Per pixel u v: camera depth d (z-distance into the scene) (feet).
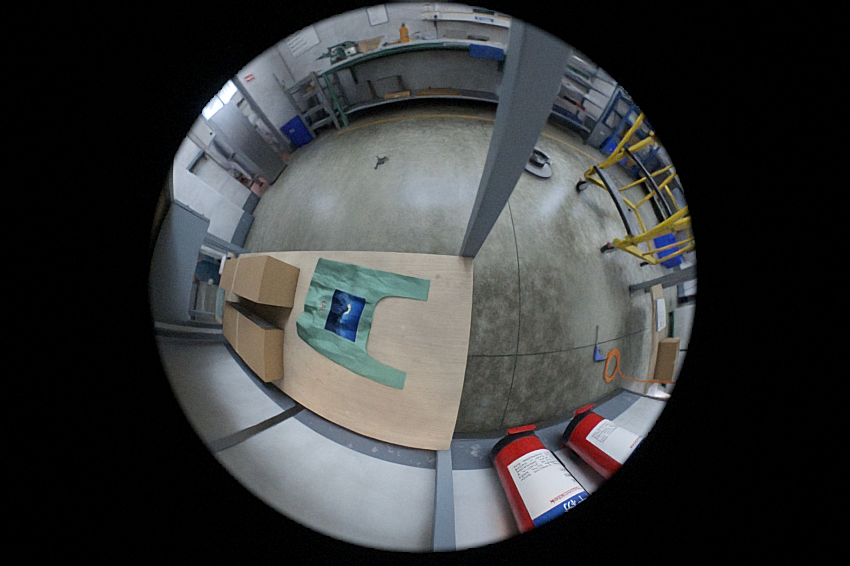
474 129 2.813
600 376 1.119
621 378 0.913
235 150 1.406
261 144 2.161
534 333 1.564
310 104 3.114
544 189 2.102
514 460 0.471
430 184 2.304
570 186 2.090
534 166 2.147
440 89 3.042
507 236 1.930
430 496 0.396
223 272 1.173
